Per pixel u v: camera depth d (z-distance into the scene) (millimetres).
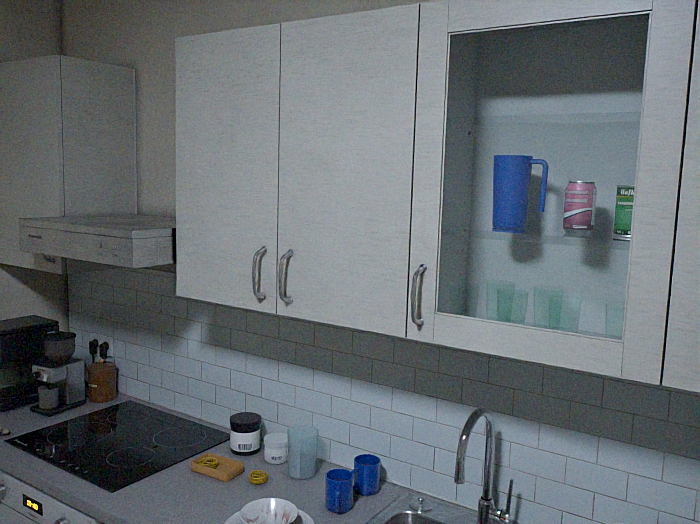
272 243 1727
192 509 1773
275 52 1662
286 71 1648
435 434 1867
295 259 1687
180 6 2305
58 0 2693
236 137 1765
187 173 1887
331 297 1632
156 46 2394
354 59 1531
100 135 2372
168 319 2482
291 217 1682
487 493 1700
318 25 1580
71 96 2262
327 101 1585
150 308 2537
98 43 2583
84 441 2182
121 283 2626
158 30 2381
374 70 1503
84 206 2345
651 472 1544
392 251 1519
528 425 1706
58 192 2261
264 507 1704
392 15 1463
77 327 2828
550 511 1694
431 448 1879
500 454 1759
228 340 2309
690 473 1496
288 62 1642
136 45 2456
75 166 2300
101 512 1765
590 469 1625
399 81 1469
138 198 2531
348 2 1911
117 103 2419
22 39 2583
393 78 1477
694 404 1478
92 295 2745
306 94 1619
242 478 1963
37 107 2287
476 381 1779
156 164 2453
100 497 1824
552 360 1328
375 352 1959
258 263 1761
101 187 2396
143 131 2478
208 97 1811
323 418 2096
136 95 2482
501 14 1323
